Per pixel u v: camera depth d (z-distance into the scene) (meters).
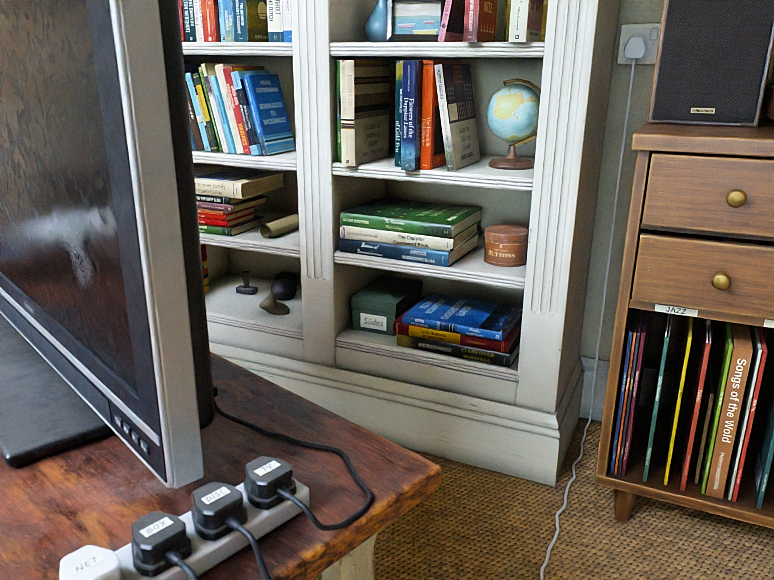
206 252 2.049
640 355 1.264
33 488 0.748
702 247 1.129
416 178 1.465
